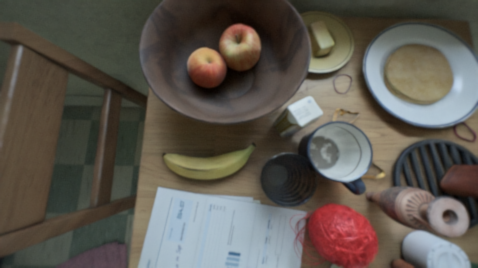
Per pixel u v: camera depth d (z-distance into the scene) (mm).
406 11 388
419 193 232
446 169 321
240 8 303
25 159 254
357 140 284
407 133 339
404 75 343
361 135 270
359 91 351
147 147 328
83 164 1051
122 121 1096
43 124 278
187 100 303
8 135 235
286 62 304
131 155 1064
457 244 308
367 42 369
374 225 312
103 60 614
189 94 314
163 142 329
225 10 307
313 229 270
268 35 319
